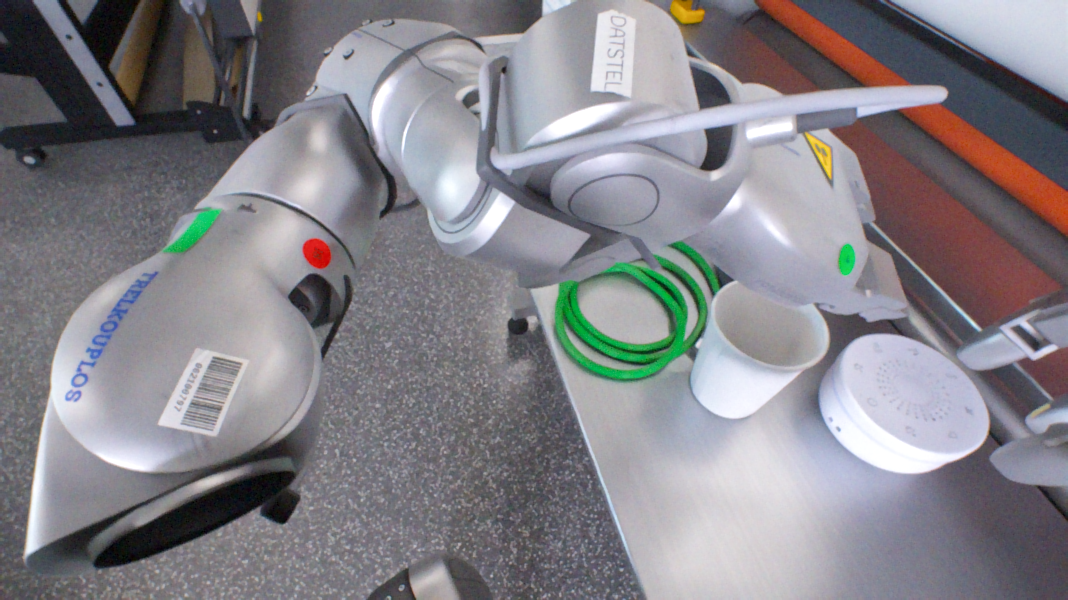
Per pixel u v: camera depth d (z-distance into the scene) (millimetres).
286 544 1146
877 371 371
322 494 1219
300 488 1226
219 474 149
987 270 515
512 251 172
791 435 395
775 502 361
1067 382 432
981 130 500
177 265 166
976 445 338
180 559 1117
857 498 366
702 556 336
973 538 352
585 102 125
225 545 1139
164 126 1930
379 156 229
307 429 175
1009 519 362
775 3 816
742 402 374
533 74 138
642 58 129
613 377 416
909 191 593
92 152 2005
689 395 413
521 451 1312
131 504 137
